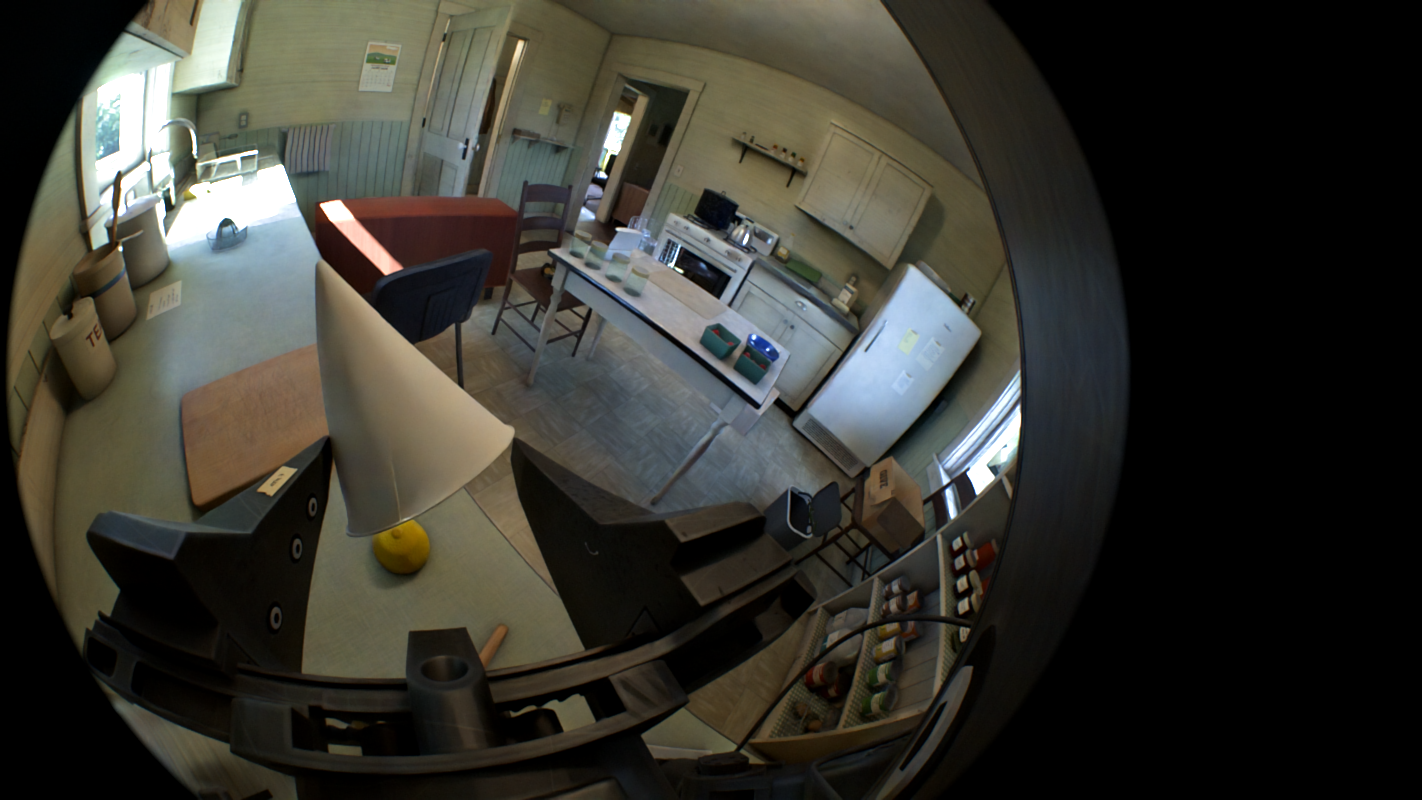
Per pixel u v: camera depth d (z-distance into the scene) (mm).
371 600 252
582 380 2065
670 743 206
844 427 2015
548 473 101
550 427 1721
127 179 329
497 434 114
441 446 97
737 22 1436
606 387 2082
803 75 1740
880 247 1774
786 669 981
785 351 1421
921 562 788
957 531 669
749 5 1134
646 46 2550
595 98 3189
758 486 1809
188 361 333
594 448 1701
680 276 1679
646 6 1729
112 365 228
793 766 98
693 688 50
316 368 406
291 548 63
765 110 2168
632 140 4186
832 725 635
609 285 1305
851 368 1891
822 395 2091
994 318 1178
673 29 2043
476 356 1949
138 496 177
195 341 363
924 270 1412
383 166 2360
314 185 2024
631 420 1929
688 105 2586
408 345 114
